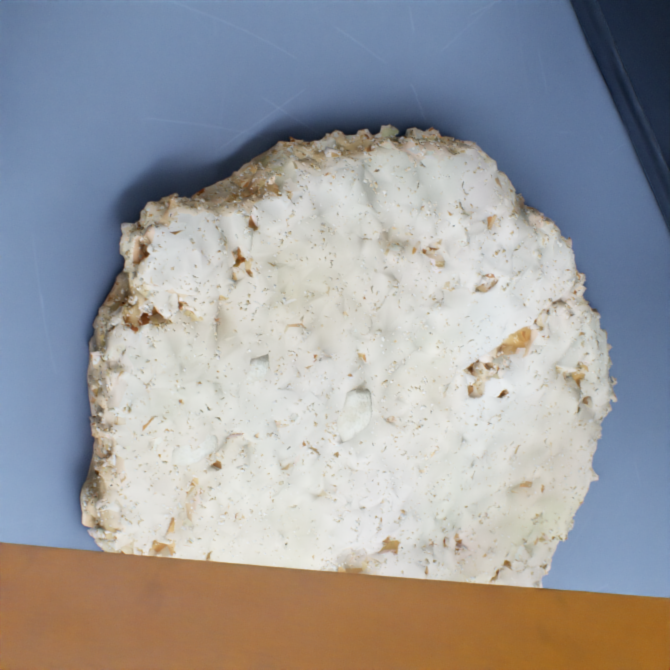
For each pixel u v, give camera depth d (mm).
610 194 205
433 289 183
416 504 193
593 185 203
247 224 172
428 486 193
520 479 201
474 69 189
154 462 175
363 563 193
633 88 194
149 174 175
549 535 208
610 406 207
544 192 200
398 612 60
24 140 167
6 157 167
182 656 54
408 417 189
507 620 60
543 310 193
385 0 181
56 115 168
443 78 188
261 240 173
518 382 194
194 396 174
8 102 165
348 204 175
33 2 162
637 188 207
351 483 187
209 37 173
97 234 174
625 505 225
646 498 226
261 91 178
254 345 175
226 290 172
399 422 188
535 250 189
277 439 181
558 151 199
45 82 166
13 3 161
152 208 169
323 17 178
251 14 174
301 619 58
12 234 170
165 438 174
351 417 183
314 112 182
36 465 180
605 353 203
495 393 193
